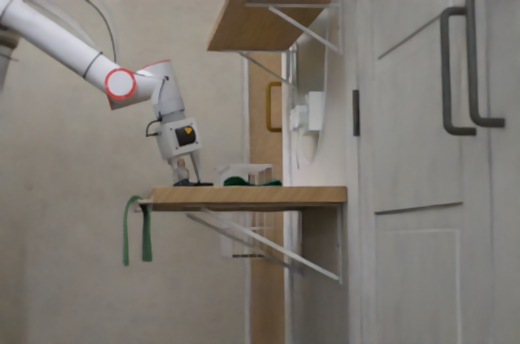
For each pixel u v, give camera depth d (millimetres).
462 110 1432
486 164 1338
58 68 3888
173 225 3908
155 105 2772
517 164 1231
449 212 1508
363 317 2020
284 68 2862
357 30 2068
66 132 3877
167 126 2749
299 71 2708
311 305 2547
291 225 2826
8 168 3840
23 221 3835
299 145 2712
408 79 1702
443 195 1519
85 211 3868
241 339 3914
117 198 3887
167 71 2766
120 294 3865
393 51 1814
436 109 1552
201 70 3960
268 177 3280
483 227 1349
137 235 3888
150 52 3938
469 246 1404
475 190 1381
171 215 3909
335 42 2257
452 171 1478
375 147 1926
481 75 1354
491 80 1317
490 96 1322
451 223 1498
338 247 2209
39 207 3846
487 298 1333
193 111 3946
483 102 1348
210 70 3964
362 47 2024
